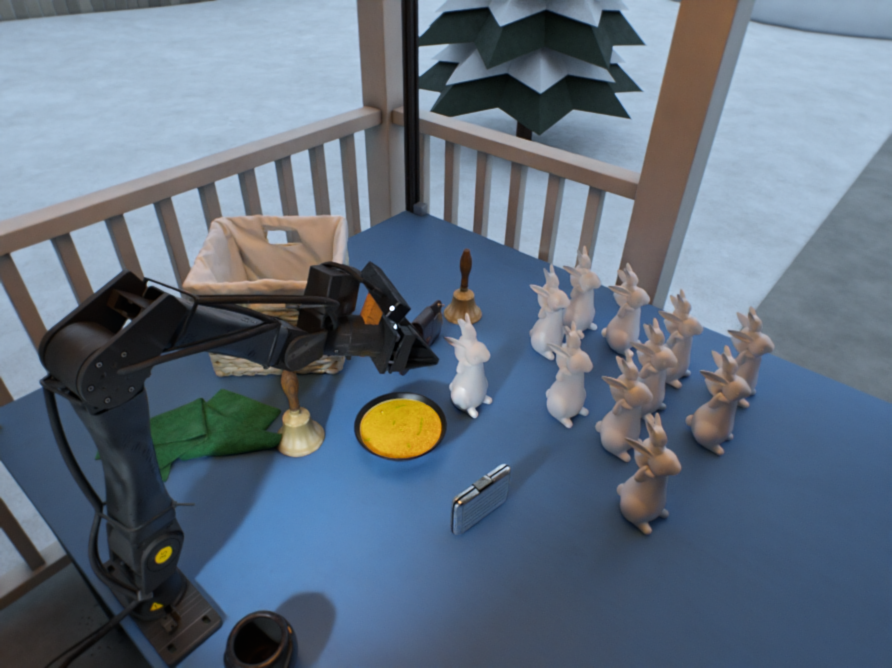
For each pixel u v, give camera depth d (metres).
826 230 3.496
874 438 1.025
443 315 1.294
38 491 0.921
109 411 0.584
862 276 3.101
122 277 0.612
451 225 1.621
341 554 0.842
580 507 0.908
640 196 1.289
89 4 7.576
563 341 1.227
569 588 0.805
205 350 0.609
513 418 1.054
